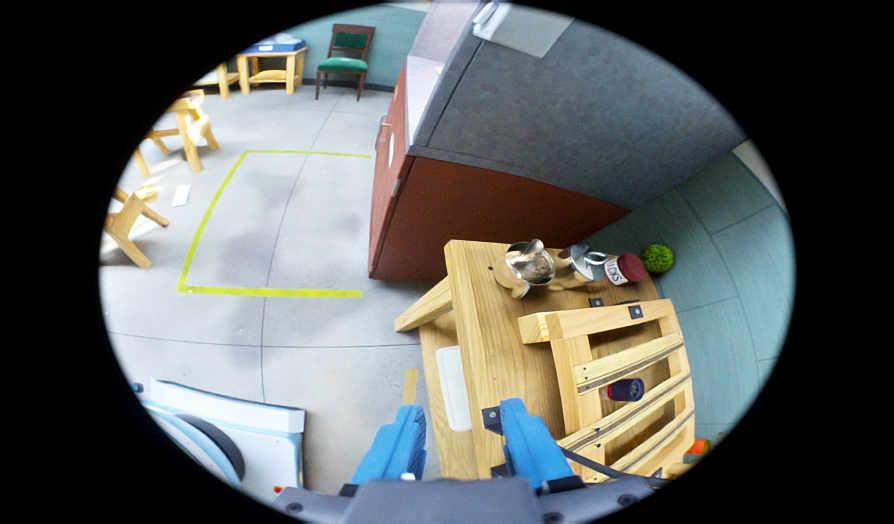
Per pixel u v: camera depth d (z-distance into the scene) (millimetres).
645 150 377
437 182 478
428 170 439
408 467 64
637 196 555
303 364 865
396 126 579
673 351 362
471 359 316
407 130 400
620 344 423
